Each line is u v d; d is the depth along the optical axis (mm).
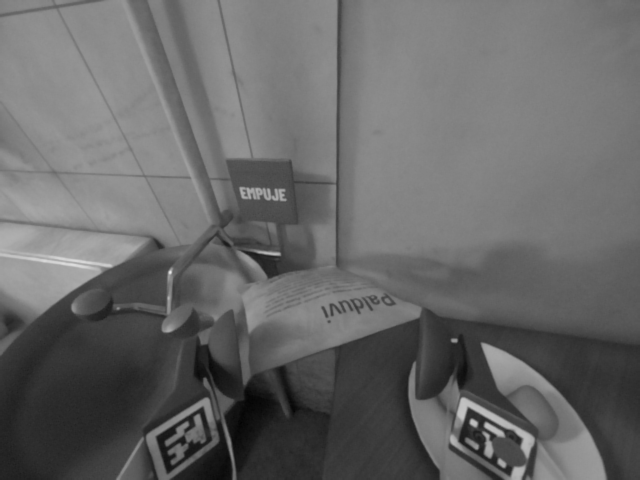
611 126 229
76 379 267
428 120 259
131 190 415
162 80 244
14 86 339
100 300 252
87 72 303
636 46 195
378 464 294
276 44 241
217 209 347
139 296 345
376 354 400
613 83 211
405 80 242
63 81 318
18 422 217
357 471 290
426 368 92
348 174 318
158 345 327
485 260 353
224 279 357
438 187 302
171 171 370
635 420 312
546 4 192
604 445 295
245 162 247
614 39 195
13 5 273
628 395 333
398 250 377
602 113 225
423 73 236
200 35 251
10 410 220
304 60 244
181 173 368
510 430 70
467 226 326
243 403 967
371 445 308
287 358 108
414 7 209
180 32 253
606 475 275
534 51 210
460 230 332
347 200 342
